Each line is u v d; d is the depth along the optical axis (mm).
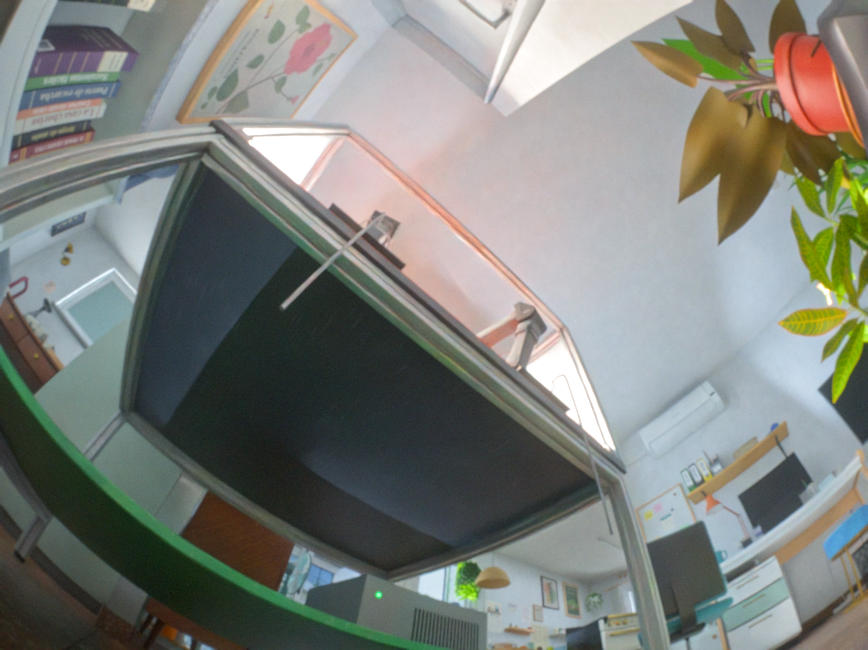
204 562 182
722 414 2433
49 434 138
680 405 2700
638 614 485
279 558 1092
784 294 2331
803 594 880
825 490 957
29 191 172
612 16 259
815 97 225
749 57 397
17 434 180
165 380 813
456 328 664
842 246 361
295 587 2205
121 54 272
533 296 1467
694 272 2358
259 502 1049
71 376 1019
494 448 807
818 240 457
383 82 1523
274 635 304
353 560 1165
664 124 1895
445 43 1388
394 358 705
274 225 593
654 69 1723
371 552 1134
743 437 2121
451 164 1707
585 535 4119
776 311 2418
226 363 754
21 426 158
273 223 546
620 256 2368
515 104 1127
